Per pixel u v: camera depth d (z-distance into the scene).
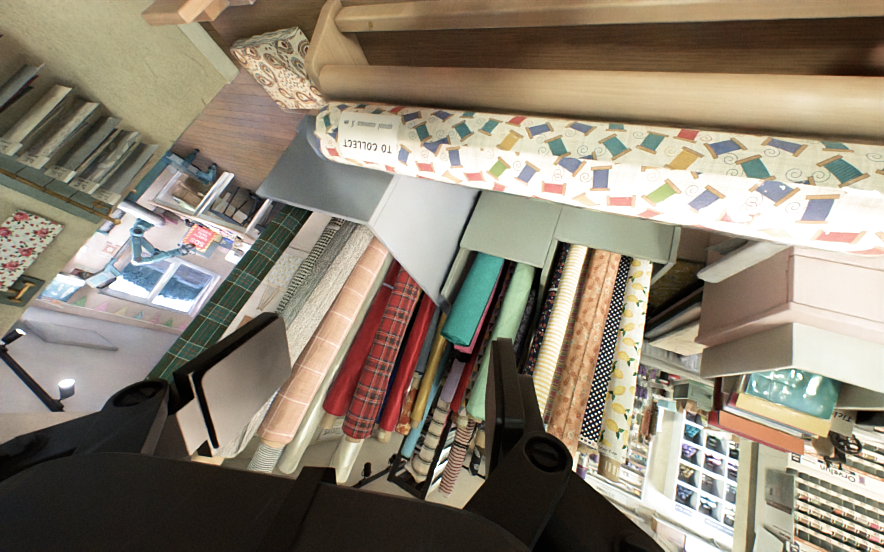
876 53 0.260
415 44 0.419
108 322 4.403
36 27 1.221
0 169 1.134
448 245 0.973
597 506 0.062
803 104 0.225
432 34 0.397
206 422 0.089
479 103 0.331
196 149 3.494
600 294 0.886
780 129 0.242
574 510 0.061
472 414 0.903
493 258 0.983
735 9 0.249
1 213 1.263
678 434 5.070
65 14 1.275
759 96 0.234
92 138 1.317
